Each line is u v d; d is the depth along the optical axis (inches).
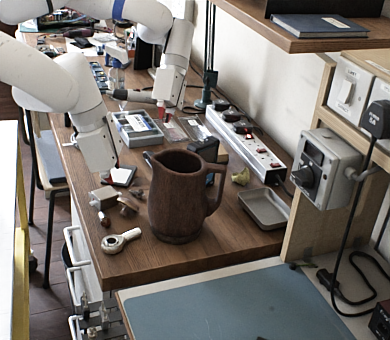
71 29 84.43
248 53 63.81
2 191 51.73
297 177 32.44
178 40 51.87
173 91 51.10
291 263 40.80
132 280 39.14
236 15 39.01
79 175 49.48
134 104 64.85
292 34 33.67
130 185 48.85
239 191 49.81
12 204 50.03
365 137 30.42
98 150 39.47
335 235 42.09
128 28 90.43
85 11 49.79
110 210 45.13
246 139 55.83
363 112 30.38
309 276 40.24
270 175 50.98
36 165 66.04
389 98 28.09
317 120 34.68
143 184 49.22
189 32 52.43
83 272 49.25
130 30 89.53
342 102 31.91
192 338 33.78
